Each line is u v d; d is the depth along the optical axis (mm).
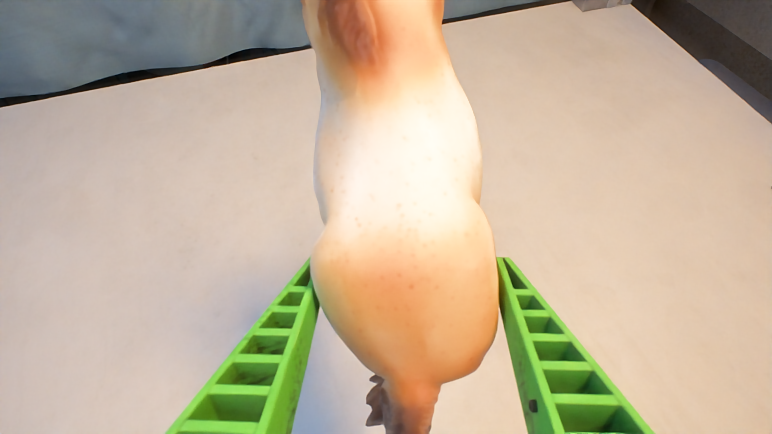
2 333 372
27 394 337
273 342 98
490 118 494
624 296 349
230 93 565
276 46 622
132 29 566
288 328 107
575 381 88
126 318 372
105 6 538
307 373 331
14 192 481
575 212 404
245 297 376
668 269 360
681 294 346
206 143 506
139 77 1735
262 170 471
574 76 530
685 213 393
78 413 325
